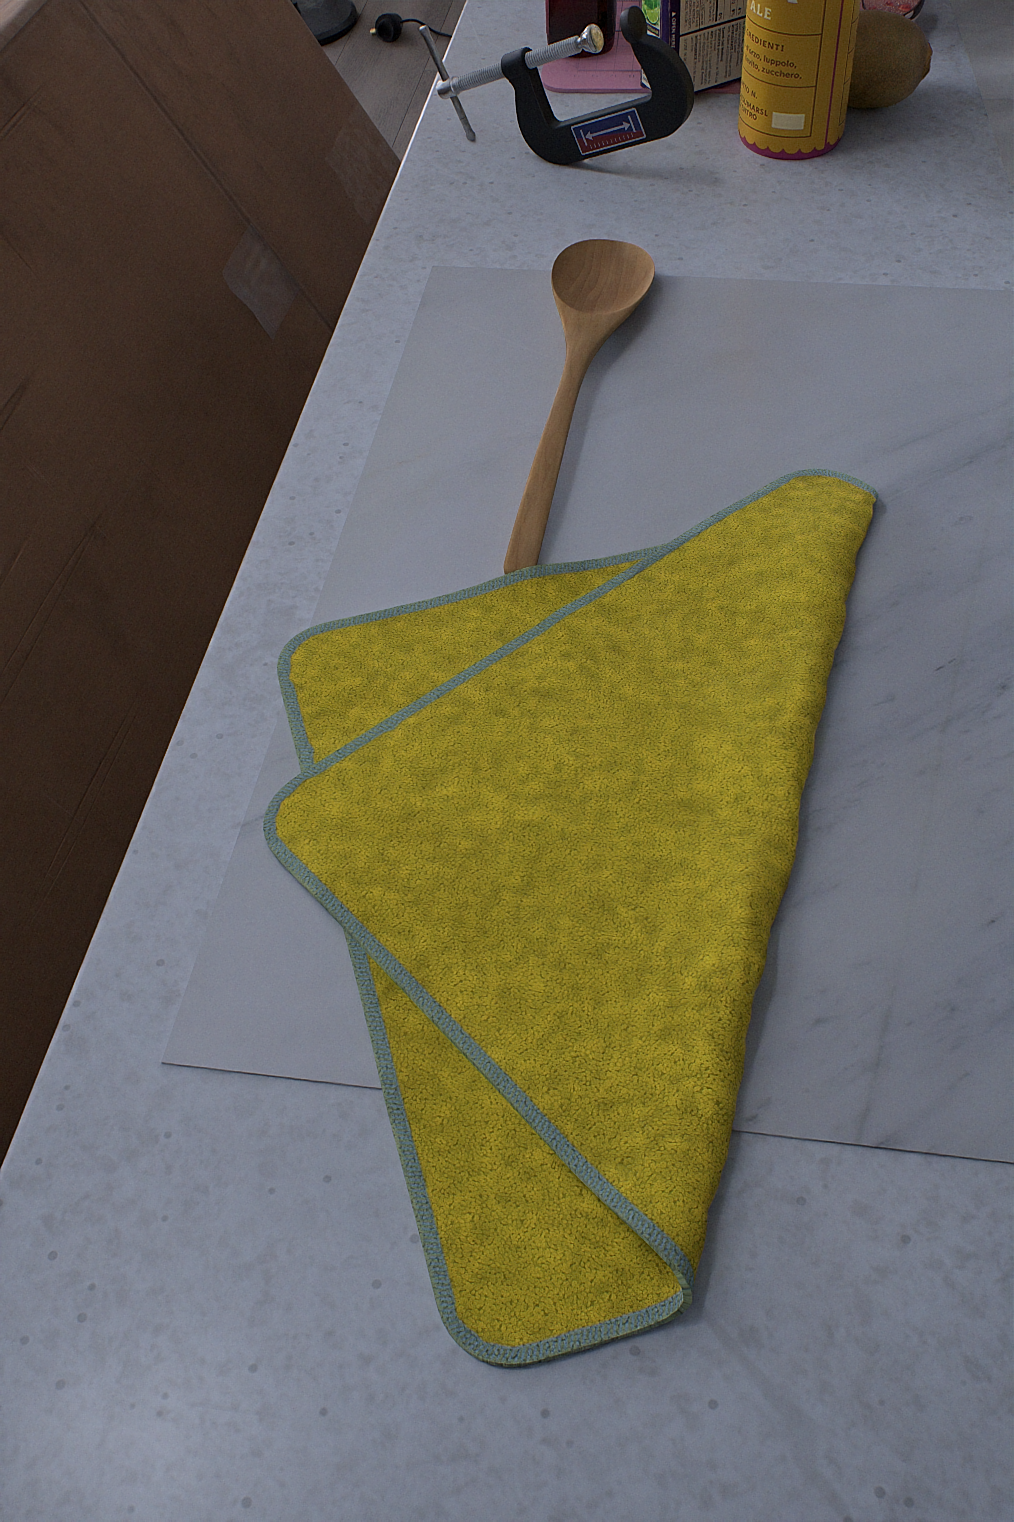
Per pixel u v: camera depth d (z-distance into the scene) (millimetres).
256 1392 365
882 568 546
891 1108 405
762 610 525
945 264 678
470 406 622
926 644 520
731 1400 359
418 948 441
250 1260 387
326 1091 418
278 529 578
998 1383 358
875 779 481
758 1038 421
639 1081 406
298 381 889
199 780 495
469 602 540
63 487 722
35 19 764
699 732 489
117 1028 434
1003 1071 411
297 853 467
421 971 435
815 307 658
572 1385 363
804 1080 412
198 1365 370
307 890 460
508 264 695
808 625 513
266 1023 432
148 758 733
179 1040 430
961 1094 407
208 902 463
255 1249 389
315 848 467
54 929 666
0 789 656
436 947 441
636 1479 348
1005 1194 389
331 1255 387
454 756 489
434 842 466
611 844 462
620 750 488
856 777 482
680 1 747
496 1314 372
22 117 743
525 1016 424
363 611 544
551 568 544
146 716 738
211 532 802
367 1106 414
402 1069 417
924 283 669
